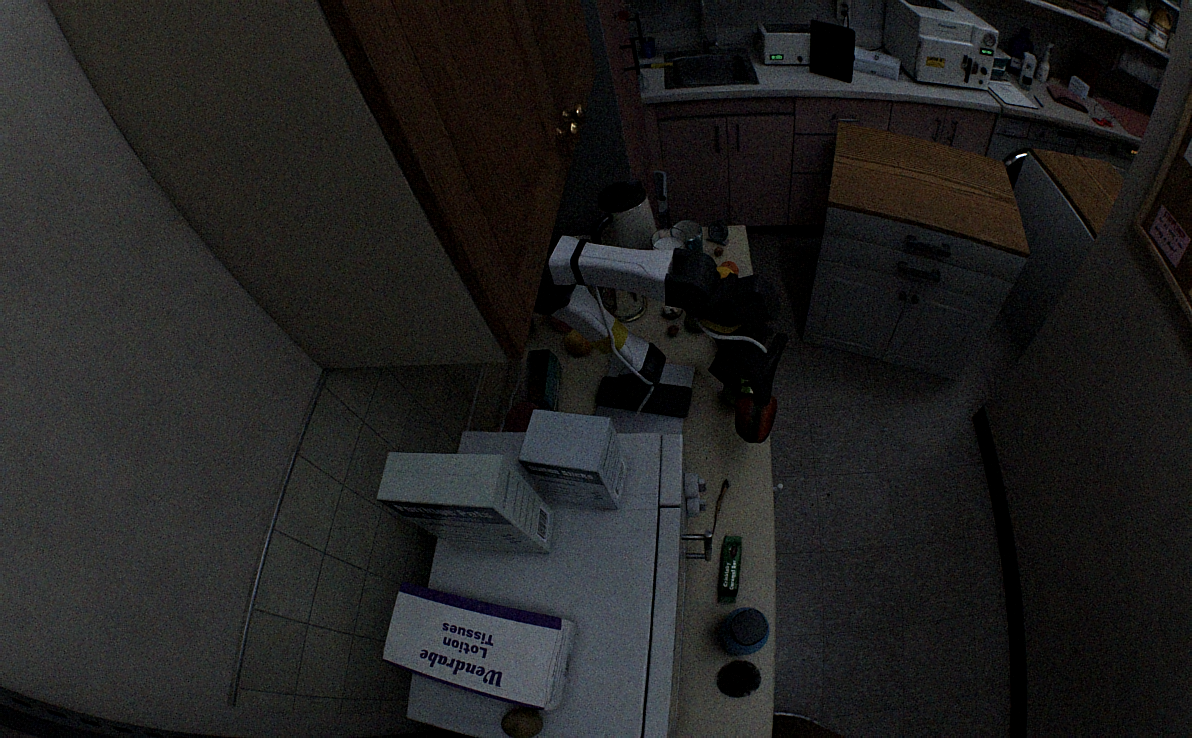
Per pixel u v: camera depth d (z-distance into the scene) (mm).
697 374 1075
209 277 407
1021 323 1824
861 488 1706
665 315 1165
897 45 1765
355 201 353
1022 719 975
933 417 1787
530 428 596
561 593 607
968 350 1683
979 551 1438
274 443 500
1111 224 808
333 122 290
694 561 851
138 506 305
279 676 429
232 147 300
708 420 1007
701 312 700
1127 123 1390
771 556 826
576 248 729
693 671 737
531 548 625
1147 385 712
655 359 933
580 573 619
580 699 523
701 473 946
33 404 202
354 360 561
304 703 454
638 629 563
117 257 289
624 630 566
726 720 676
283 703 421
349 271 425
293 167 322
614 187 1152
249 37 224
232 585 405
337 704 512
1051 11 1406
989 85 1638
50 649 166
